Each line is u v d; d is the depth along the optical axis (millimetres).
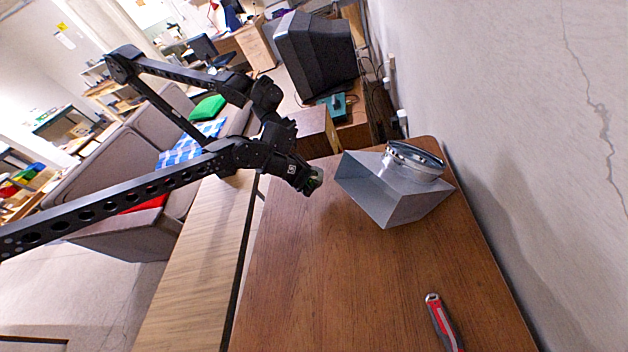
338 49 1362
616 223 204
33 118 4547
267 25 3527
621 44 173
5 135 2716
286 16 1487
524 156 316
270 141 482
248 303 550
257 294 557
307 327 472
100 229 1374
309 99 1567
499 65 331
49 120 4374
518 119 312
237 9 3621
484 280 423
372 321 441
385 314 441
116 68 648
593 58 195
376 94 2338
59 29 4172
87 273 2047
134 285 1755
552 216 284
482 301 404
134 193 366
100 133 5166
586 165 223
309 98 1540
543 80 255
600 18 184
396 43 1158
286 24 1330
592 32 192
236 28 3553
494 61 341
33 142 2927
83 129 5012
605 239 218
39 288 2146
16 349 1740
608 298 228
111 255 1686
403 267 484
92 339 1561
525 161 316
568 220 260
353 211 618
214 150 411
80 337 1607
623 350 223
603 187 210
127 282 1802
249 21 3460
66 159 3204
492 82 358
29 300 2079
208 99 2420
